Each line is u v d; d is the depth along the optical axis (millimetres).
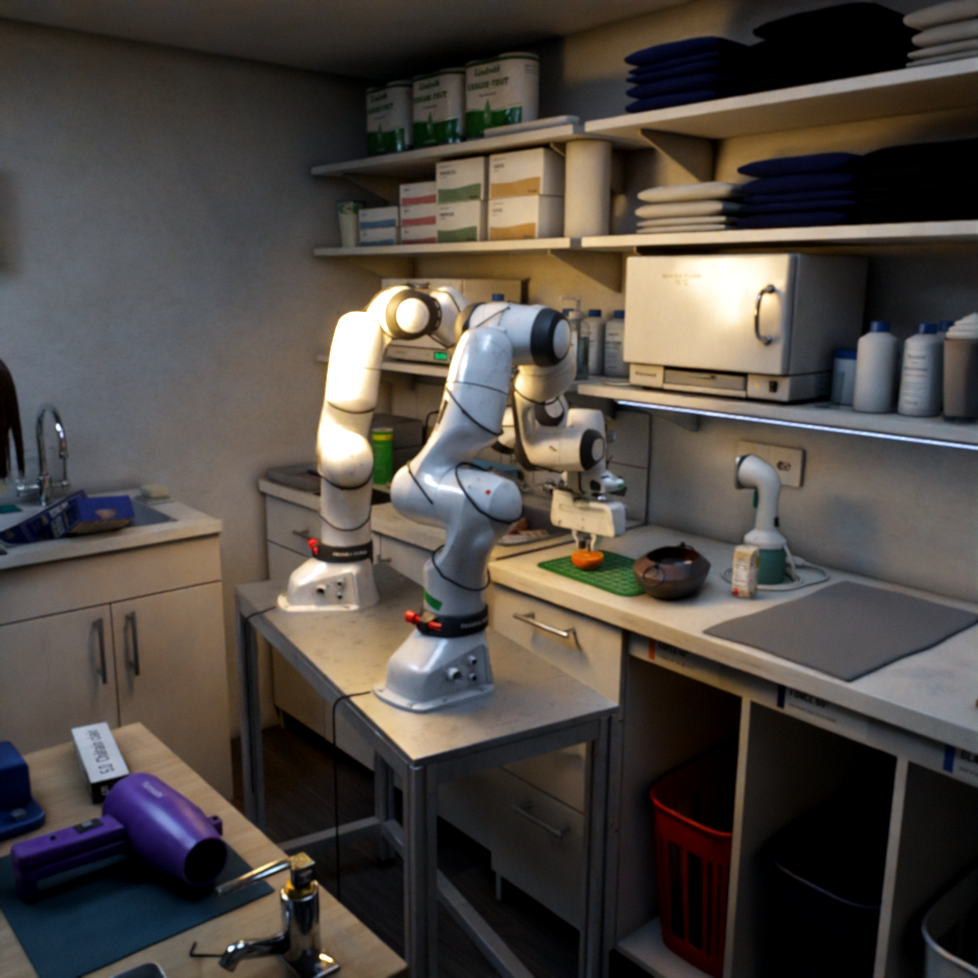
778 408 1910
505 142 2400
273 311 3131
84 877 1078
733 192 1956
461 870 2571
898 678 1597
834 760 2022
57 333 2710
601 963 1731
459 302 2052
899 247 2006
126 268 2804
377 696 1647
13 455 2689
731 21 2233
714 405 2026
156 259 2856
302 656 1853
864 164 1776
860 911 1696
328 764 3131
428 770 1456
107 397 2831
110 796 1129
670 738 2133
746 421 2349
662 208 2086
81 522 2296
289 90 3038
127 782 1136
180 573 2507
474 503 1560
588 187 2318
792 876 1776
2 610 2234
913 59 1660
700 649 1786
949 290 1940
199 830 1044
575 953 2255
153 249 2845
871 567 2150
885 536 2115
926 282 1973
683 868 2006
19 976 927
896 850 1580
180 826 1049
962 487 1973
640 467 2628
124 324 2827
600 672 2026
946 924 1737
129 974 912
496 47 2755
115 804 1115
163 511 2632
